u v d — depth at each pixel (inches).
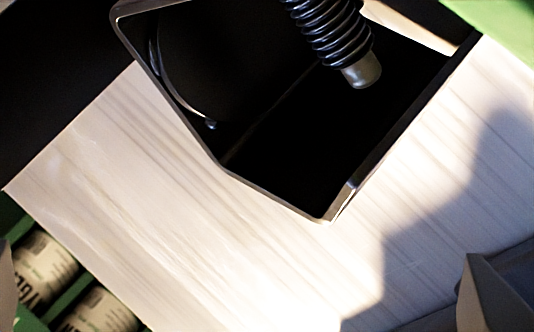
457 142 9.46
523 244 9.69
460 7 4.00
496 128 8.99
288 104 8.47
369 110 8.39
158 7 7.26
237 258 14.28
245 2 8.22
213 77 8.05
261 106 8.28
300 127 8.34
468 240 10.42
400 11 8.75
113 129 14.00
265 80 8.30
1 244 5.66
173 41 7.87
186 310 16.96
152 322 18.48
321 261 12.76
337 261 12.49
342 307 13.25
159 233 15.46
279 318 14.76
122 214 15.89
